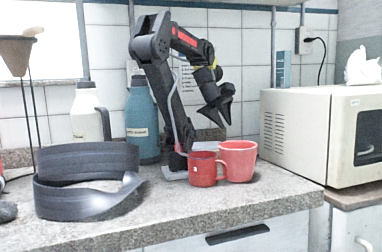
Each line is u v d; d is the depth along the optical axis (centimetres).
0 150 93.1
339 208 70.8
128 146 66.6
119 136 106.4
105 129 85.3
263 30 119.1
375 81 93.3
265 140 101.0
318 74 120.6
